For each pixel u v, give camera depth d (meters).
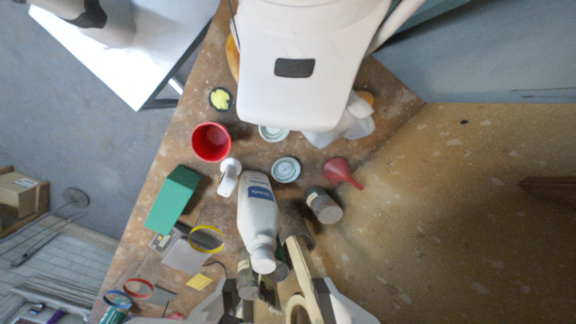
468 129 0.290
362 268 0.325
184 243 0.513
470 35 0.405
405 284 0.262
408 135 0.377
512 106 0.257
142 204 0.528
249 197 0.330
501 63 0.325
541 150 0.214
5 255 1.374
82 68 1.172
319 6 0.055
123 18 0.406
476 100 0.330
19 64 1.172
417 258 0.264
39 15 0.437
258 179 0.413
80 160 1.486
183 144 0.438
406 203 0.315
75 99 1.263
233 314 0.101
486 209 0.229
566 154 0.198
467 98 0.345
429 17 0.454
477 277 0.209
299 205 0.514
